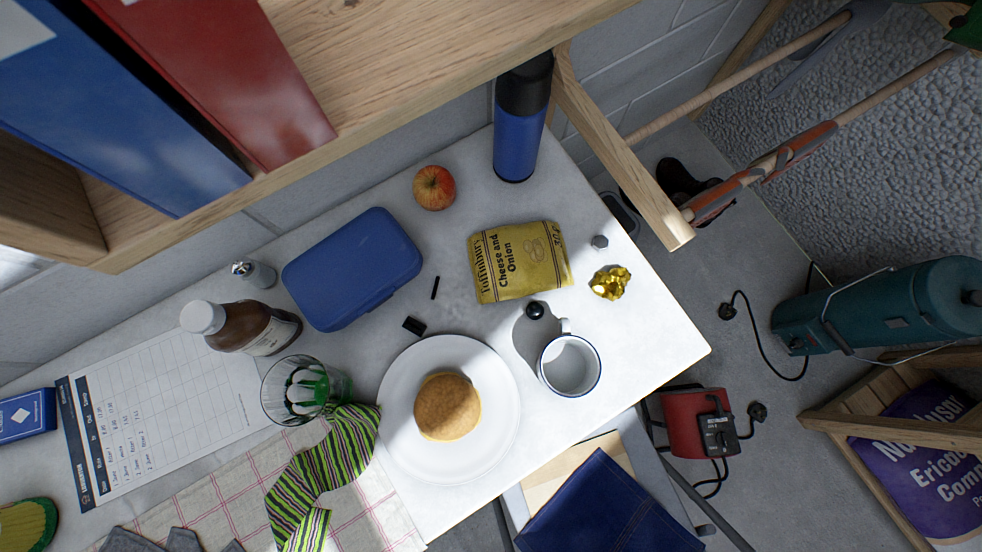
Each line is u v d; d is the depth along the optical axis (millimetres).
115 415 655
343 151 251
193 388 665
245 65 172
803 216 1421
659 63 1024
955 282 911
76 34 133
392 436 635
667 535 866
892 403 1271
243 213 665
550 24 259
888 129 1069
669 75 1121
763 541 1266
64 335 684
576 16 262
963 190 999
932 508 1120
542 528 867
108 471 635
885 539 1267
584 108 709
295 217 751
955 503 1112
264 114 198
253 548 609
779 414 1358
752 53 1278
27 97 141
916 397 1255
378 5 262
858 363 1398
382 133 257
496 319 694
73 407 658
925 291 921
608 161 710
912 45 942
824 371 1392
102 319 702
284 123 209
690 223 740
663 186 1544
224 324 516
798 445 1334
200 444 644
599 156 727
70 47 135
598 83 940
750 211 1537
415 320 672
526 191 752
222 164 210
